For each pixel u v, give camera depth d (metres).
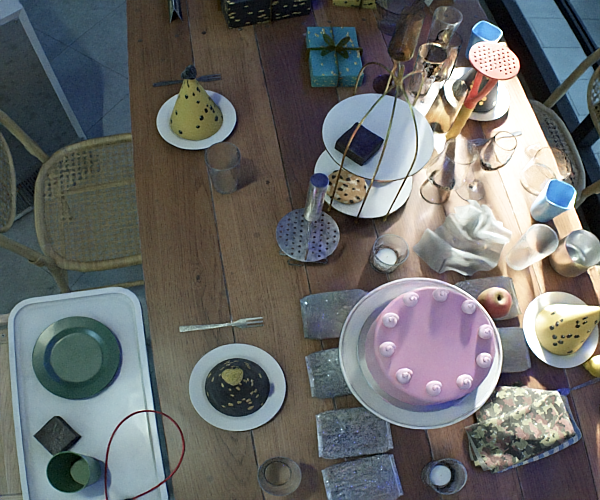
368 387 0.926
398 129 1.008
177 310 1.048
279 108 1.229
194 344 1.026
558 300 1.088
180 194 1.137
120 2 2.295
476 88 1.077
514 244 1.144
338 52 1.242
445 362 0.865
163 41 1.285
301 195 1.152
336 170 1.145
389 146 0.993
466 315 0.896
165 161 1.163
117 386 1.000
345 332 0.959
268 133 1.203
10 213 1.276
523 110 1.277
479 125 1.250
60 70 2.139
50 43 2.191
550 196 1.146
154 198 1.130
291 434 0.978
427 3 1.384
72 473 0.931
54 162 1.482
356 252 1.114
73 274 1.829
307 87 1.256
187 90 1.066
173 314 1.045
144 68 1.251
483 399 0.927
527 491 0.959
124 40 2.212
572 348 1.024
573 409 1.021
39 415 0.968
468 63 1.319
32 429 0.958
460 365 0.864
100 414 0.979
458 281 1.105
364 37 1.326
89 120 2.055
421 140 1.003
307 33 1.270
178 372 1.005
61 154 1.489
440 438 0.989
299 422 0.986
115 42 2.206
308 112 1.230
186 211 1.123
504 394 1.005
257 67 1.269
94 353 1.013
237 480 0.941
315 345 1.040
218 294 1.065
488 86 0.985
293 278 1.086
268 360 1.008
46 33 2.212
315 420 0.989
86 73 2.138
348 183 1.134
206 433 0.968
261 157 1.180
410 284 0.998
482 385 0.938
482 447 0.966
